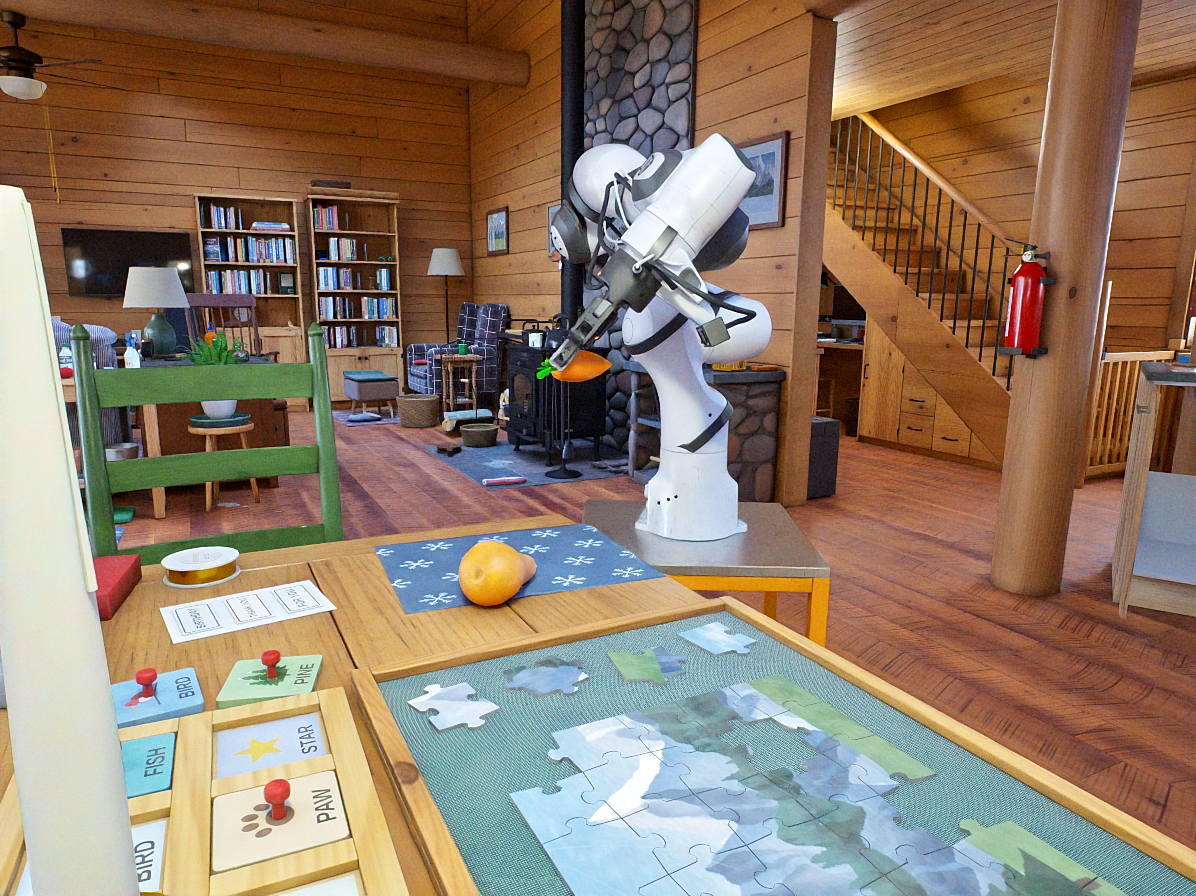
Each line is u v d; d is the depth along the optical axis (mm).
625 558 970
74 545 175
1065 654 2443
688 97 4562
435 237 8066
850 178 7082
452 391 6713
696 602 783
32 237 163
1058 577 2943
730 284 4408
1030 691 2209
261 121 7163
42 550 170
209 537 1428
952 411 5325
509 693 618
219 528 3701
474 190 8045
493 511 4035
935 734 564
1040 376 2799
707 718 578
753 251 4207
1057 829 463
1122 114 2605
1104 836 458
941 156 6321
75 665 177
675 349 1191
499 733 561
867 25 3937
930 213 6453
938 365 5394
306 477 4765
